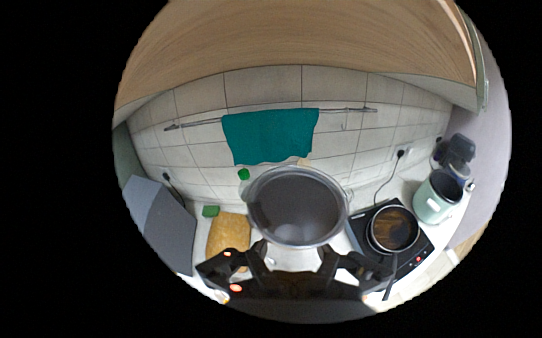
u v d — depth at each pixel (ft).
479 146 0.988
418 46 0.184
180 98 0.660
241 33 0.201
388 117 1.336
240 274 0.436
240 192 1.301
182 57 0.178
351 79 1.024
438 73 0.322
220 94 0.800
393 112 1.324
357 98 1.124
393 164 1.858
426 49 0.176
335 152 1.352
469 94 0.293
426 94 1.374
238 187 1.257
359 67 0.828
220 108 0.849
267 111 0.835
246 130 0.810
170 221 0.378
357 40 0.286
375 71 0.894
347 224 1.107
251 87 0.856
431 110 1.589
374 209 1.236
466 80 0.172
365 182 1.832
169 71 0.211
